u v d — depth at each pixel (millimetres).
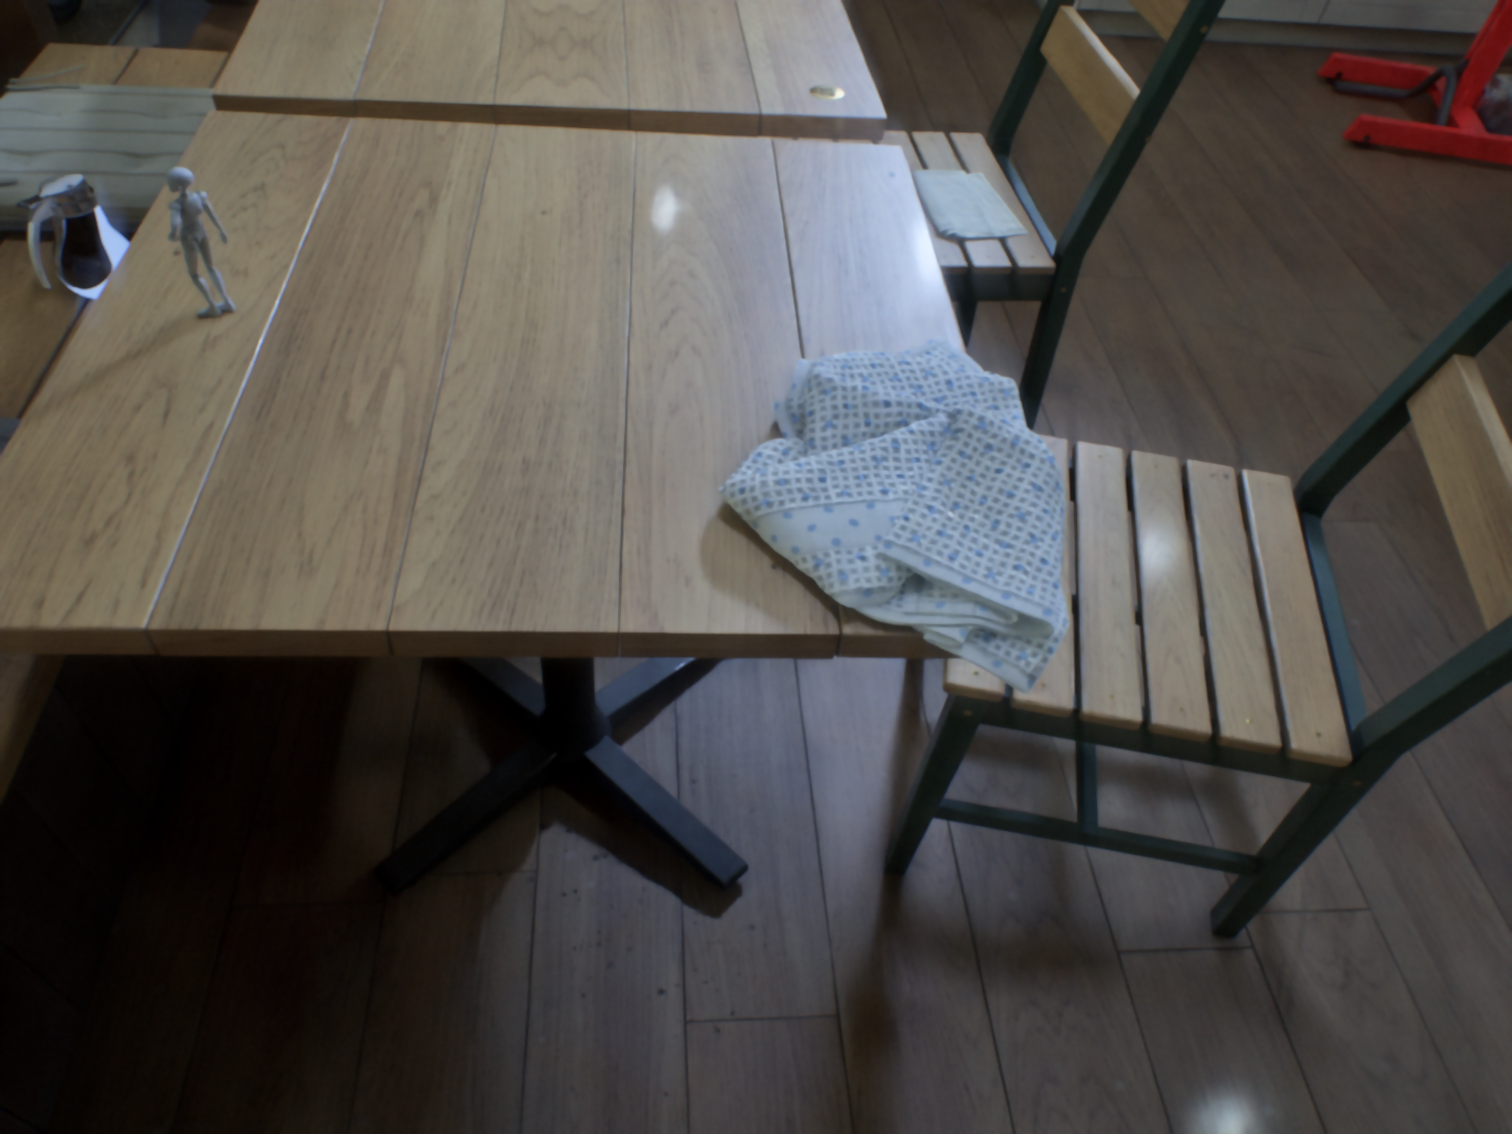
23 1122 1031
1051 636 728
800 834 1428
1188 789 1524
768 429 853
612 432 836
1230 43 3381
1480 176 2897
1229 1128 1226
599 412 851
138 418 805
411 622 698
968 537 742
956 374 874
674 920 1336
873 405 803
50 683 1029
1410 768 1579
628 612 718
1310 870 1453
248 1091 1171
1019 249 1619
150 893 1307
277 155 1072
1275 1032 1303
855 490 761
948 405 862
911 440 787
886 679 1610
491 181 1071
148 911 1292
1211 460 2010
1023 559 736
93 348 854
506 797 1375
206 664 1532
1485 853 1493
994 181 1753
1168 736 1086
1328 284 2462
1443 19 3315
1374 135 2911
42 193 1278
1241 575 1197
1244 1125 1230
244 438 799
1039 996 1309
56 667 1039
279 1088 1176
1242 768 1107
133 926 1279
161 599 695
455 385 859
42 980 1062
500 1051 1219
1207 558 1210
